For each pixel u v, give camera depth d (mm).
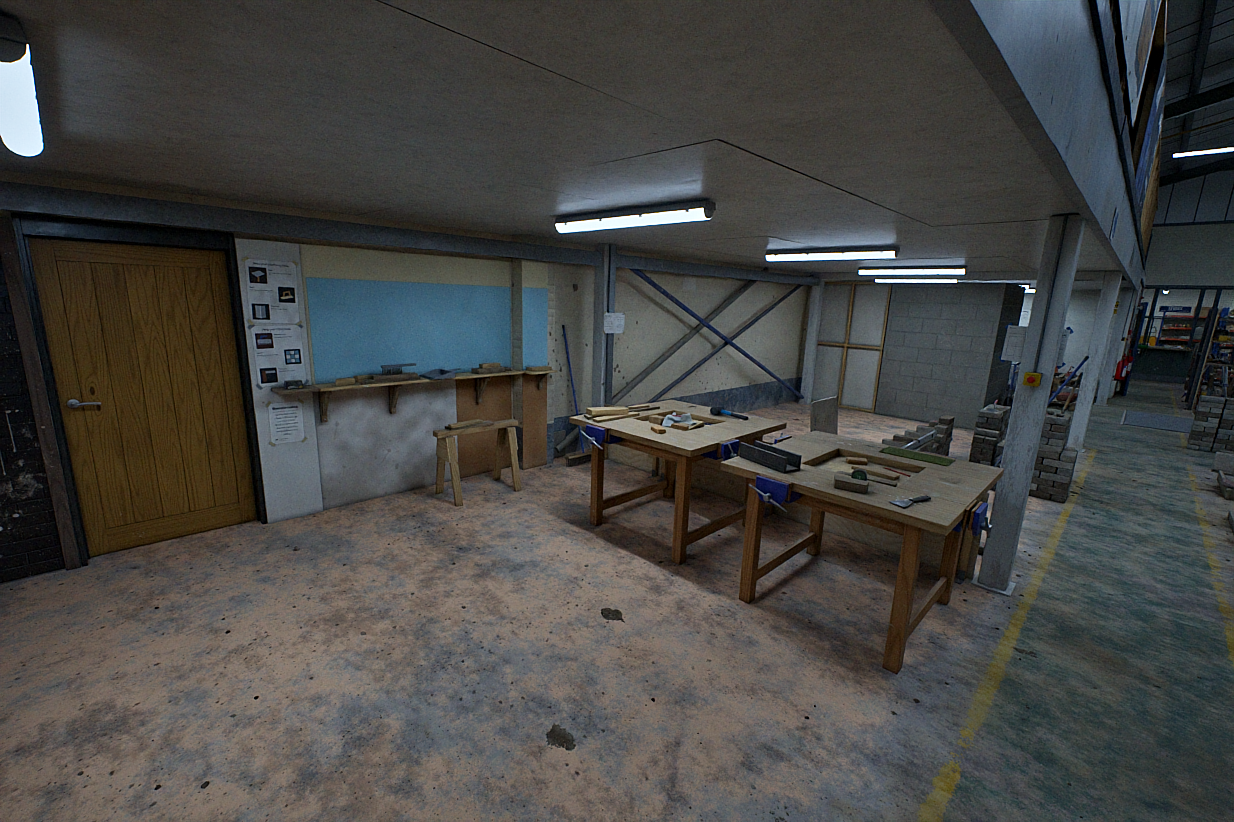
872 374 8770
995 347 7546
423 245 4060
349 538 3718
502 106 1536
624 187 2605
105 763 1922
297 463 3957
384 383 4108
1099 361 6560
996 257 5287
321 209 3729
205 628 2693
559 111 1561
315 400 3985
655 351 6675
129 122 1835
